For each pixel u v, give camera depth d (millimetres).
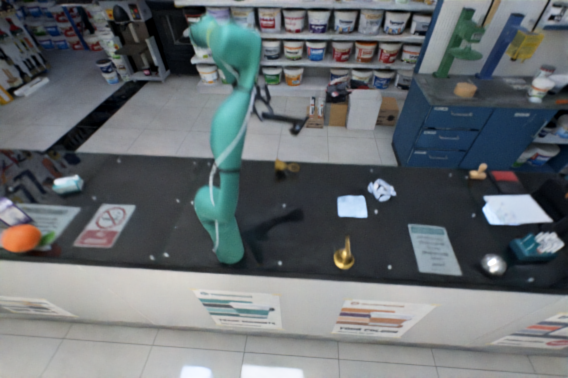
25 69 4124
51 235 990
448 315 1193
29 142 3118
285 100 3872
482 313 1148
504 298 1016
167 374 1533
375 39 3321
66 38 5107
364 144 3118
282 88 3839
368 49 3454
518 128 2252
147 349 1621
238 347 1631
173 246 980
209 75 3828
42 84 4185
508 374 1539
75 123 3412
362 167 1299
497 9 2093
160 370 1546
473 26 1923
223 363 1572
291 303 1207
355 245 986
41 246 977
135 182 1218
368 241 999
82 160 1327
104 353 1605
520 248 930
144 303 1344
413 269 919
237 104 634
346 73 3743
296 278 931
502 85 2281
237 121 639
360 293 1070
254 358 1590
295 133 978
